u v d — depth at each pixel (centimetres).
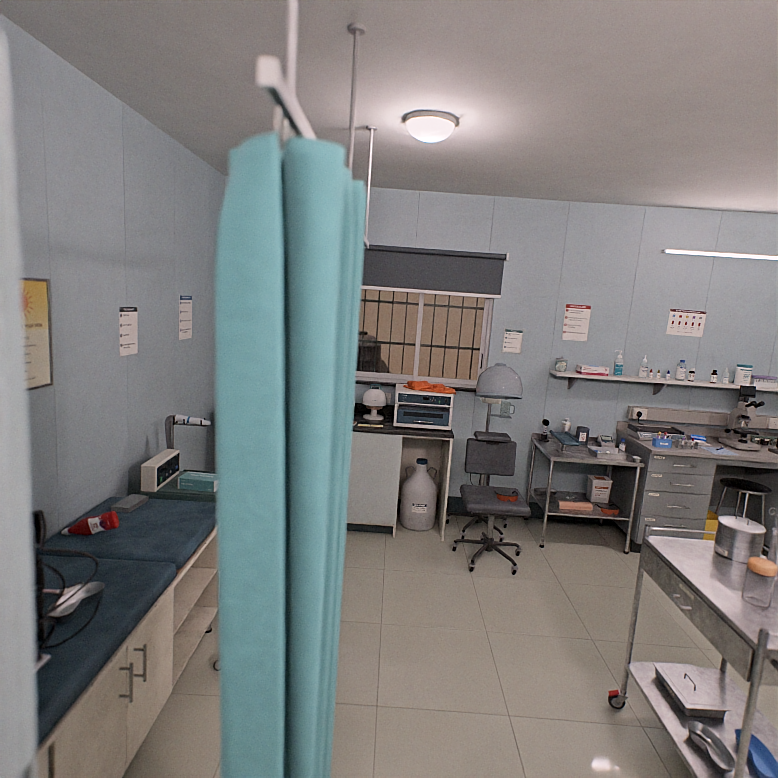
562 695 253.4
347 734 221.9
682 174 323.4
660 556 219.2
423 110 244.4
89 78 237.9
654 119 237.2
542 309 434.0
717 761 194.3
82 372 246.3
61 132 221.1
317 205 83.1
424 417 395.2
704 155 284.1
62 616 170.4
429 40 179.6
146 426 314.0
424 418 395.3
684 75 193.5
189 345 370.2
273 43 190.3
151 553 218.9
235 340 84.5
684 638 306.2
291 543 95.8
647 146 274.8
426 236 425.3
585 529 447.3
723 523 219.7
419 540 403.5
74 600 183.6
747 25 159.6
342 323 100.2
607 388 444.3
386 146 305.5
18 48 195.4
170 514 256.8
